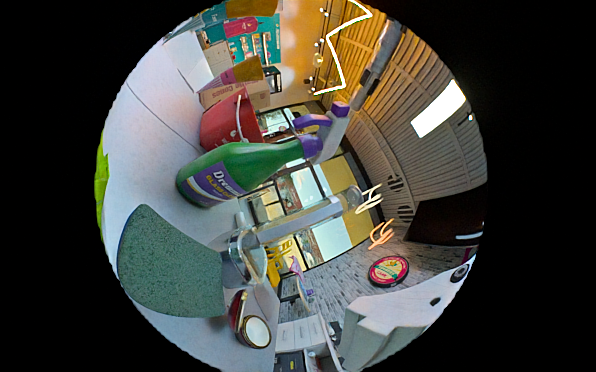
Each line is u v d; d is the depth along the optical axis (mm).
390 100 1450
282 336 520
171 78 63
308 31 1150
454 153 534
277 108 3758
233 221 206
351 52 1379
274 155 123
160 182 68
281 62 2051
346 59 1682
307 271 2561
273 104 3549
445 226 582
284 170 3219
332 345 298
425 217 1076
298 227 272
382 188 2710
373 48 856
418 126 861
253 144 116
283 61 2032
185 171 93
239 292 71
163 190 70
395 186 2224
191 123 138
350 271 1849
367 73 1068
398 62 668
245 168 109
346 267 2054
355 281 1487
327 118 109
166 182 77
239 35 909
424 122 735
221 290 64
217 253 88
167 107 75
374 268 1450
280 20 746
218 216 162
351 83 2101
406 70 665
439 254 606
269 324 111
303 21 818
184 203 98
